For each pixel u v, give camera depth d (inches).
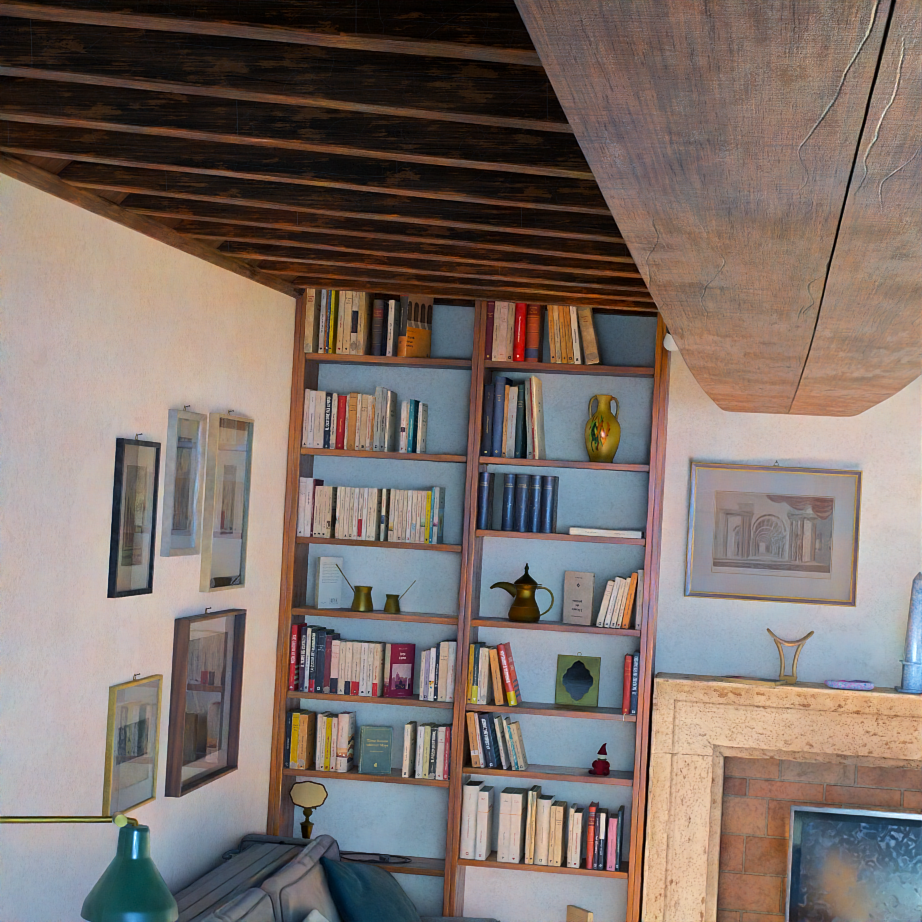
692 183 52.84
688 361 110.98
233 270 223.28
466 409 259.55
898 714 243.26
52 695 174.22
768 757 246.72
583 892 255.49
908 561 250.36
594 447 250.44
